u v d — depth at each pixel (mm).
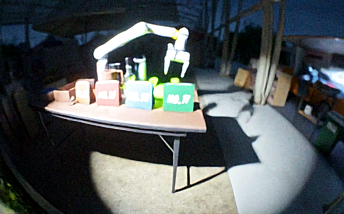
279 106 2573
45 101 656
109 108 629
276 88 2363
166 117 579
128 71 815
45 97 647
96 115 550
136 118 556
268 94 2698
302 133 1451
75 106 621
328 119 901
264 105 2531
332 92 903
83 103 659
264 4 1687
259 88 2480
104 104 649
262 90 2393
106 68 946
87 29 4164
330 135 817
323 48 1452
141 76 903
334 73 1491
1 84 700
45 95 638
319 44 1411
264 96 2434
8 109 671
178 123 537
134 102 640
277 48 2089
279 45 2034
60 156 875
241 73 3956
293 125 1717
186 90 615
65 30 3288
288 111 2318
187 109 633
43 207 213
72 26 3441
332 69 1550
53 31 2627
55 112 556
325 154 838
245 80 3604
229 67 5349
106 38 9817
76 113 547
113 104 654
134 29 745
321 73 2005
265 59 2184
